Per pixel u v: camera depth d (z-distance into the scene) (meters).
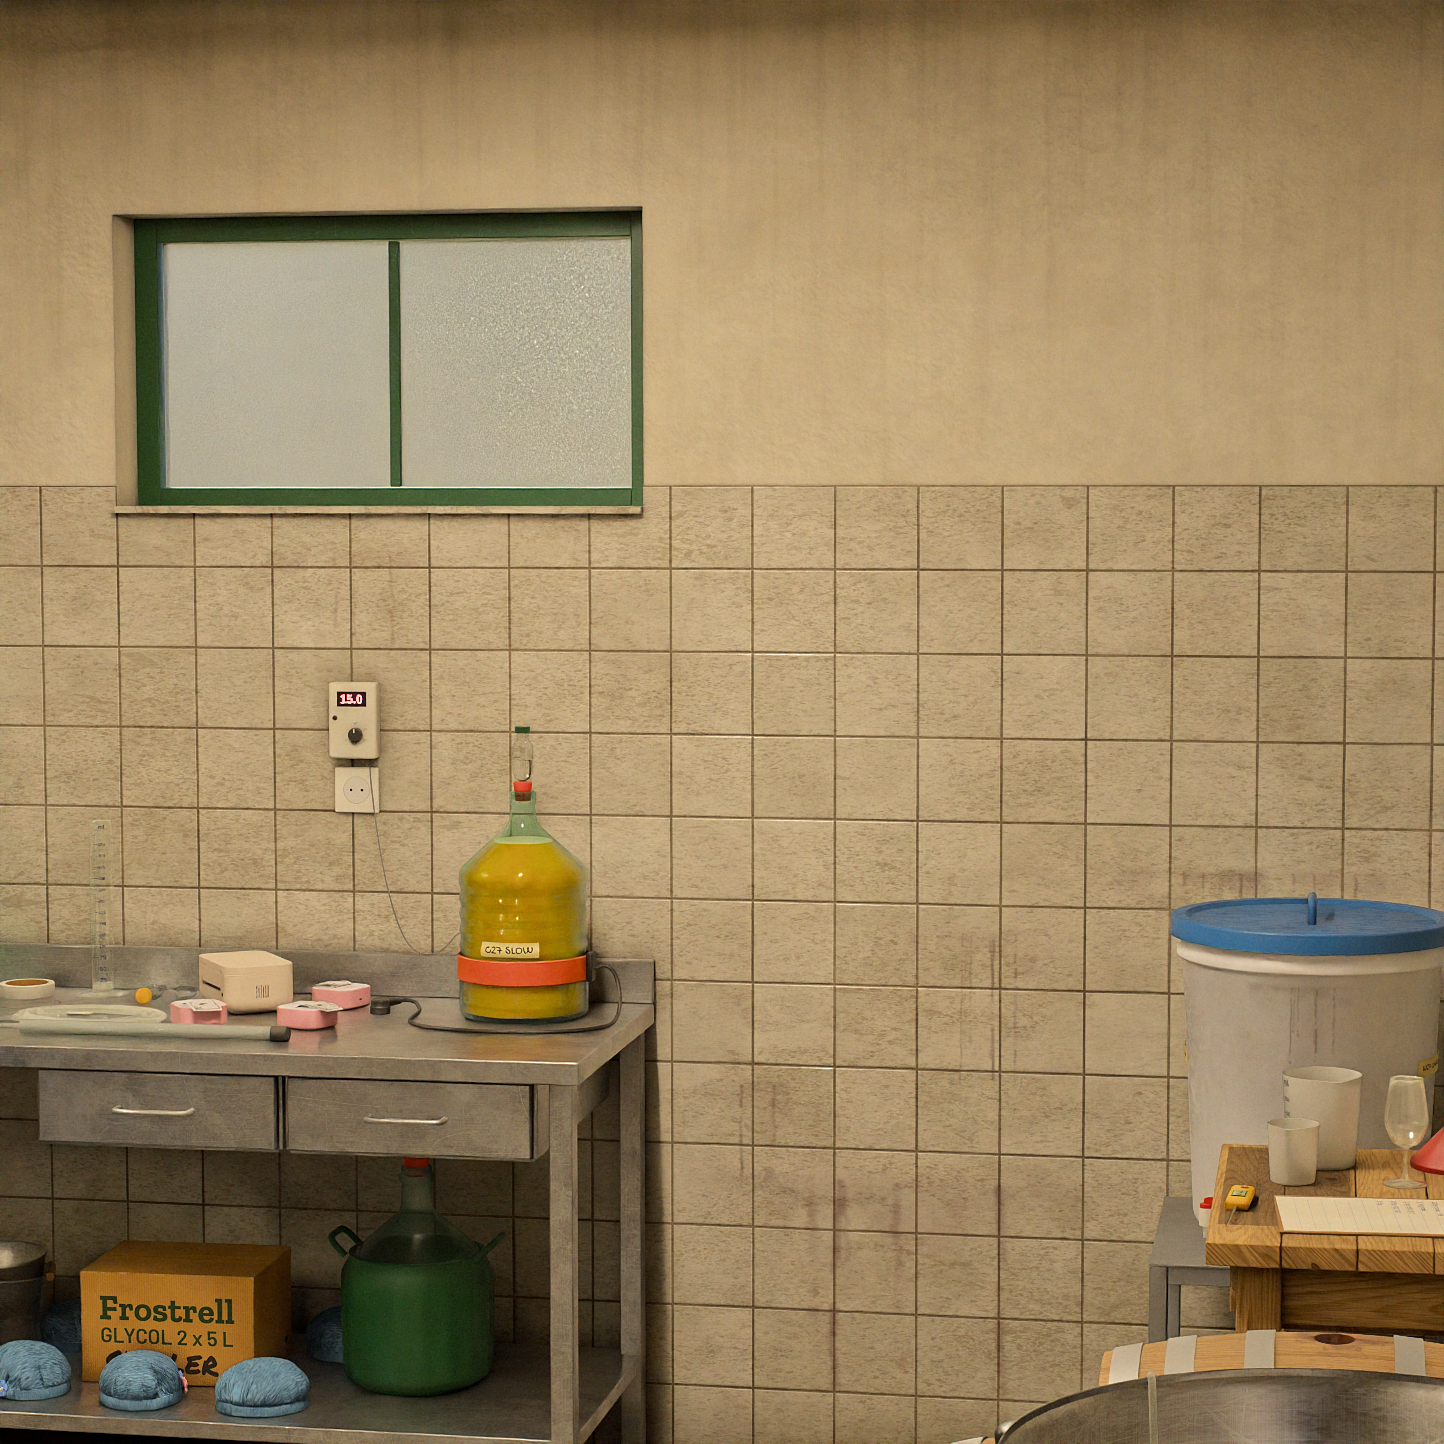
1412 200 5.726
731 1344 6.097
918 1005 5.985
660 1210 6.102
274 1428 5.619
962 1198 5.998
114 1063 5.603
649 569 6.014
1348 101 5.733
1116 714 5.881
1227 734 5.849
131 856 6.236
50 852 6.264
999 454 5.888
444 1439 5.565
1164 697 5.864
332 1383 5.877
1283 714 5.828
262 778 6.177
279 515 6.133
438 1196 6.177
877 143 5.885
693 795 6.031
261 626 6.155
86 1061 5.612
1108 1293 5.963
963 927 5.960
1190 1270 5.322
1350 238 5.750
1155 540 5.846
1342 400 5.773
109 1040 5.672
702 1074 6.068
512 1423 5.629
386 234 6.169
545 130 5.992
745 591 5.985
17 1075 6.311
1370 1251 4.409
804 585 5.965
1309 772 5.828
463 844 6.117
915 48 5.860
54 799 6.255
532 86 5.990
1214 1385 2.504
